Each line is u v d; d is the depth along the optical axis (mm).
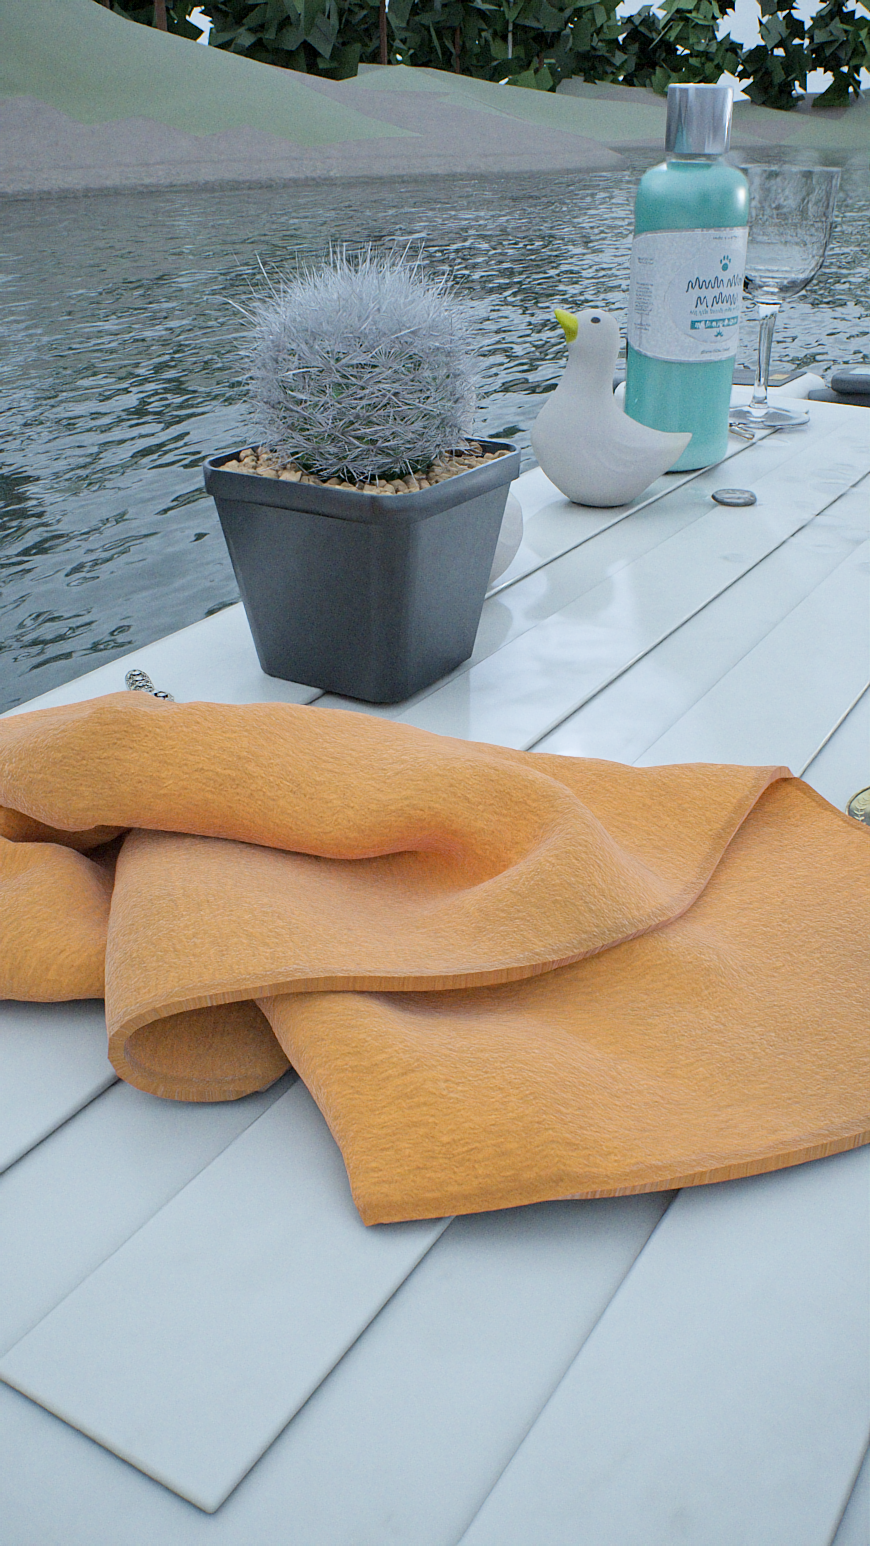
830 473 765
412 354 425
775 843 368
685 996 300
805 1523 192
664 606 556
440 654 477
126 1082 289
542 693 473
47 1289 237
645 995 299
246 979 272
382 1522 196
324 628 457
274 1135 270
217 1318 228
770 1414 210
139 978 275
